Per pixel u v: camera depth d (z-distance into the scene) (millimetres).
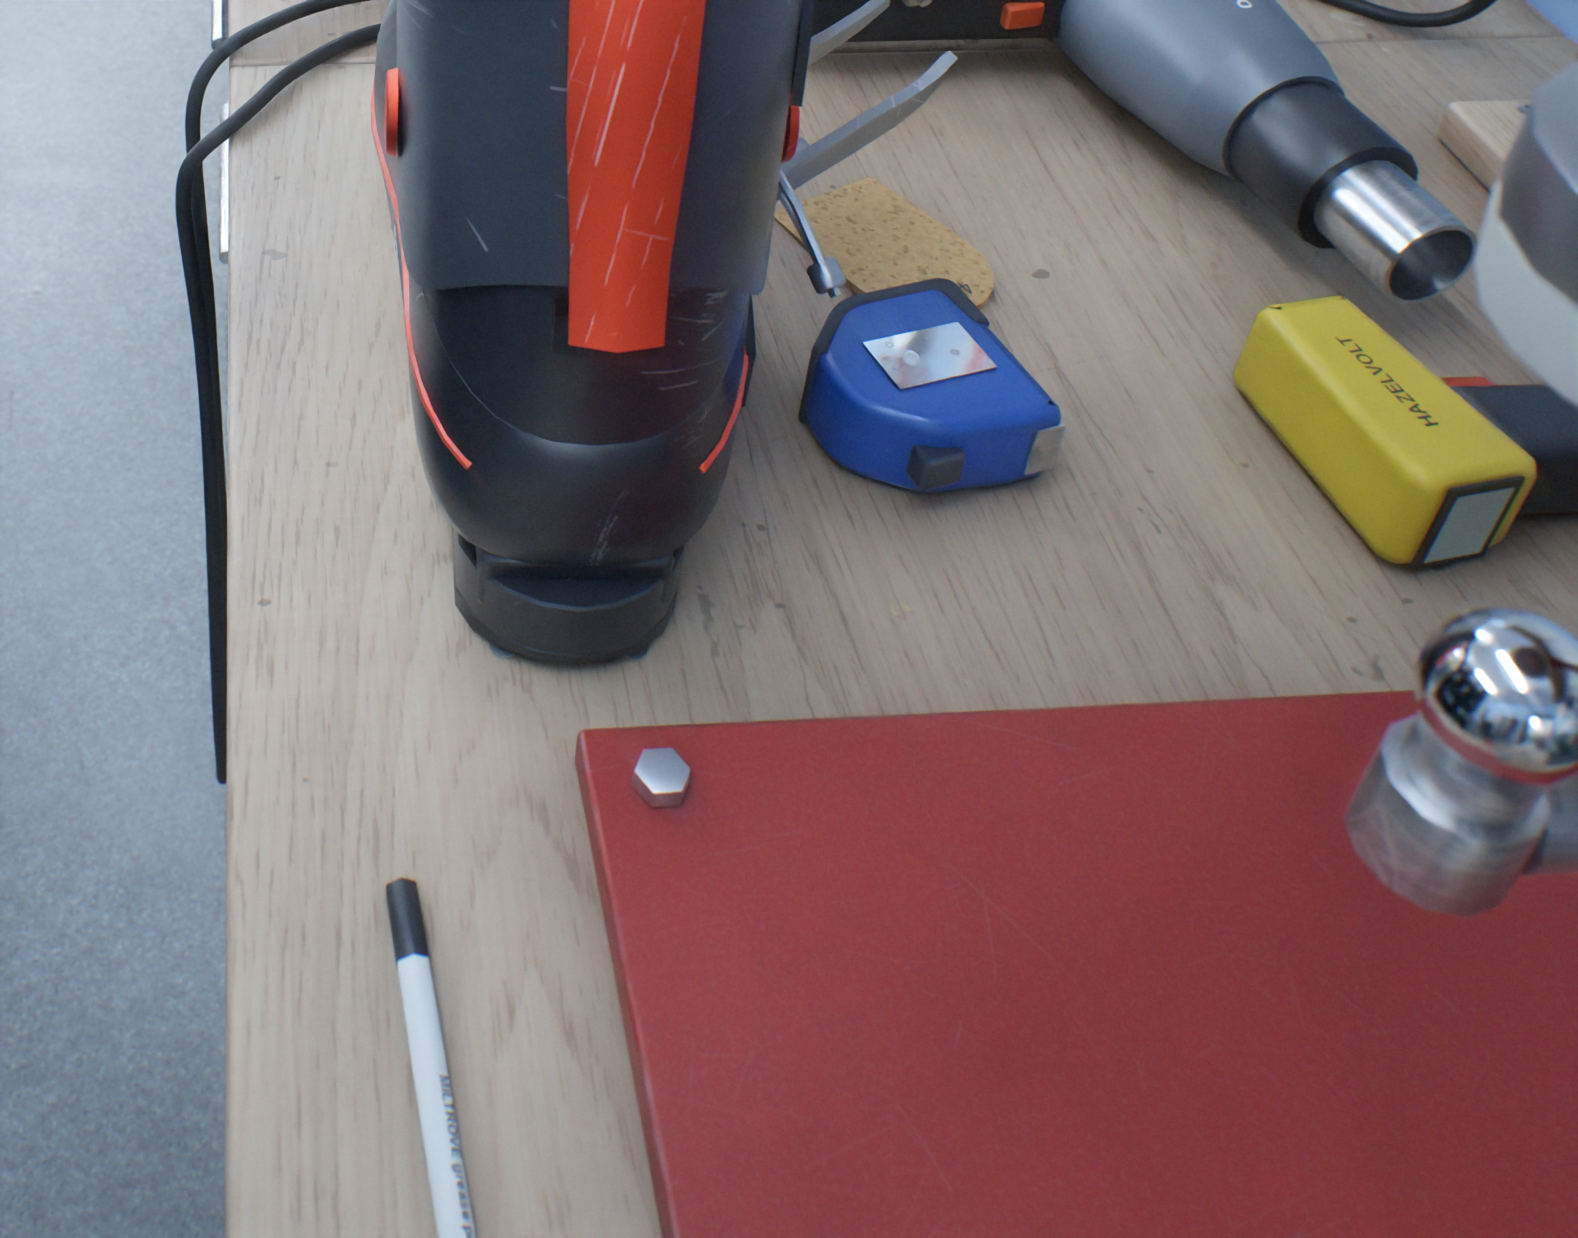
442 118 482
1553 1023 438
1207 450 622
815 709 530
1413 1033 436
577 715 527
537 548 520
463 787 506
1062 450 621
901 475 597
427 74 485
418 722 524
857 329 620
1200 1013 439
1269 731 509
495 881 482
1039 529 590
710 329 496
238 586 566
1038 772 497
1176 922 460
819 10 794
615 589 529
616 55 437
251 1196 414
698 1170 407
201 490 1790
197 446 1841
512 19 456
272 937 468
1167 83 732
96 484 1795
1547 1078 427
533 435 502
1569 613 563
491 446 510
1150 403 641
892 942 454
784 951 452
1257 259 711
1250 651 549
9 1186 1240
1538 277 256
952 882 468
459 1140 425
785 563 577
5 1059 1314
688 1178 406
